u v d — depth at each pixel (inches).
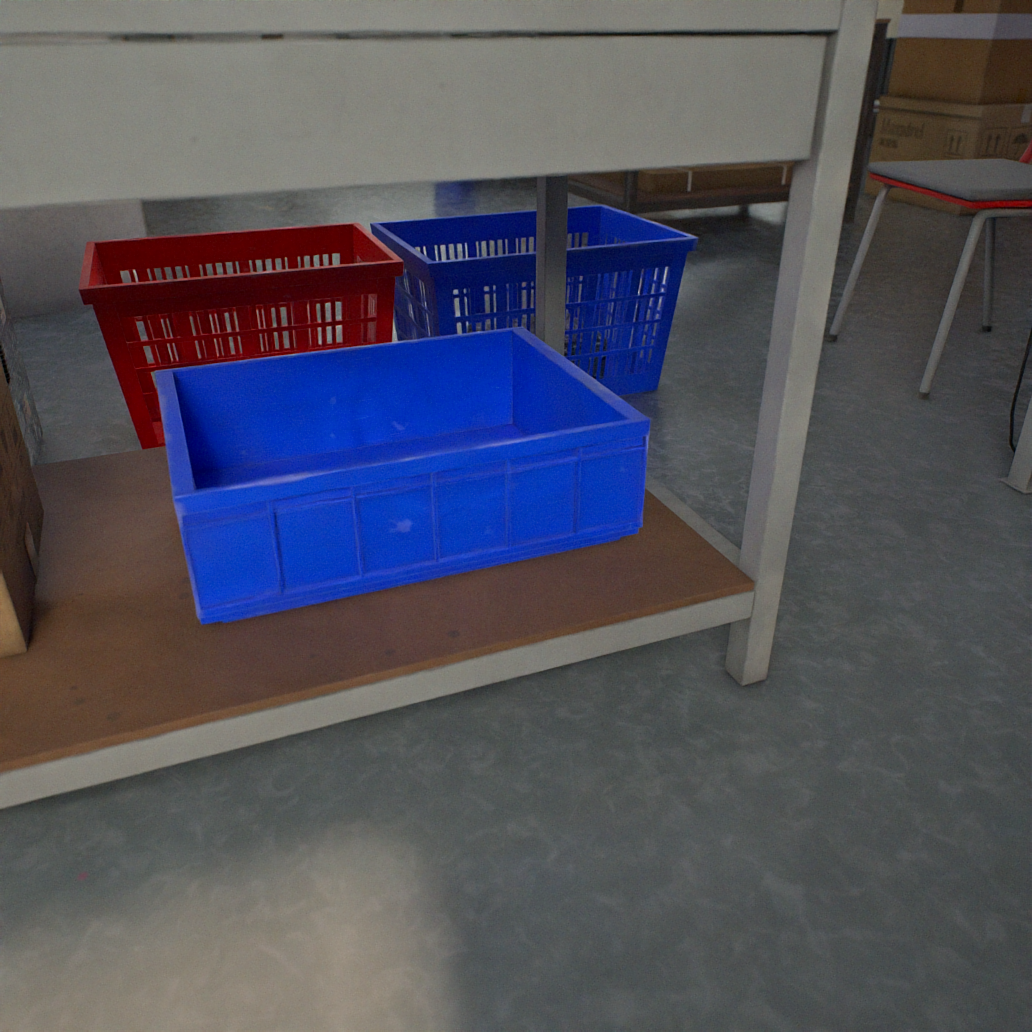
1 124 24.17
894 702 44.89
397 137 28.07
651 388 82.51
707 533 47.96
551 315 61.07
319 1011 30.91
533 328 83.02
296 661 37.66
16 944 33.16
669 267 78.84
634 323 77.98
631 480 44.77
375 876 35.80
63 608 41.07
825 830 37.80
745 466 68.63
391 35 319.08
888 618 51.19
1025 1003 31.12
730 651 46.28
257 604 39.70
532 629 39.62
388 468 39.11
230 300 63.96
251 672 37.03
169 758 35.00
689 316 103.34
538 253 59.90
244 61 25.62
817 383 84.27
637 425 43.02
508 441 40.89
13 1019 30.66
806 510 62.47
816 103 32.95
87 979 31.95
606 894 35.05
